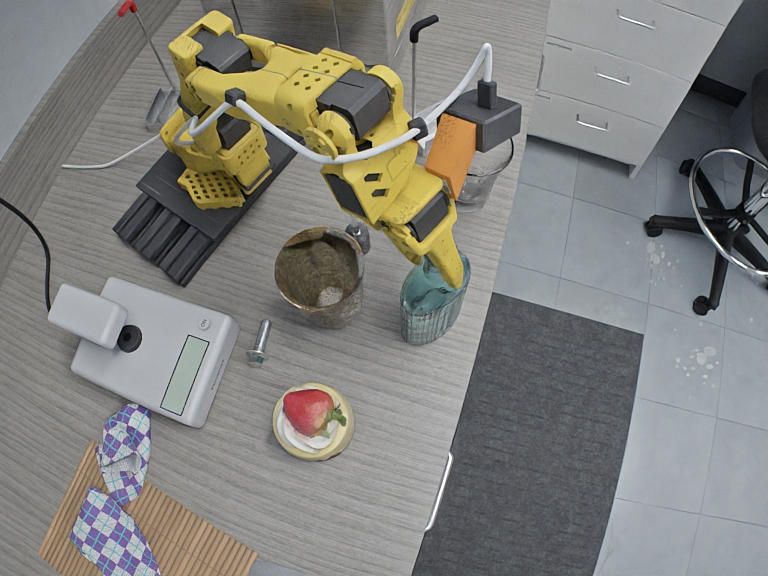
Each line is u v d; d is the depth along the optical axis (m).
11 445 0.502
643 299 1.480
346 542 0.461
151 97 0.685
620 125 1.410
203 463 0.494
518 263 1.543
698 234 1.554
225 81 0.313
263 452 0.496
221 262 0.576
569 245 1.558
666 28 1.028
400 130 0.301
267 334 0.531
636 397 1.372
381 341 0.534
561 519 1.258
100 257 0.588
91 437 0.506
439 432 0.497
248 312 0.552
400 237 0.329
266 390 0.520
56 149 0.623
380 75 0.277
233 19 0.594
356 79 0.278
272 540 0.463
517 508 1.279
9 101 0.525
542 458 1.324
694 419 1.333
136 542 0.457
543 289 1.509
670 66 1.129
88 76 0.634
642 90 1.249
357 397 0.513
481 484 1.309
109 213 0.612
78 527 0.447
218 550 0.457
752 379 1.360
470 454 1.340
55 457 0.497
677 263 1.519
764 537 1.177
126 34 0.678
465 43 0.690
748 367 1.375
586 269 1.526
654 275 1.508
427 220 0.331
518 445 1.341
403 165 0.311
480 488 1.305
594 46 1.180
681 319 1.449
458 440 1.357
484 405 1.388
